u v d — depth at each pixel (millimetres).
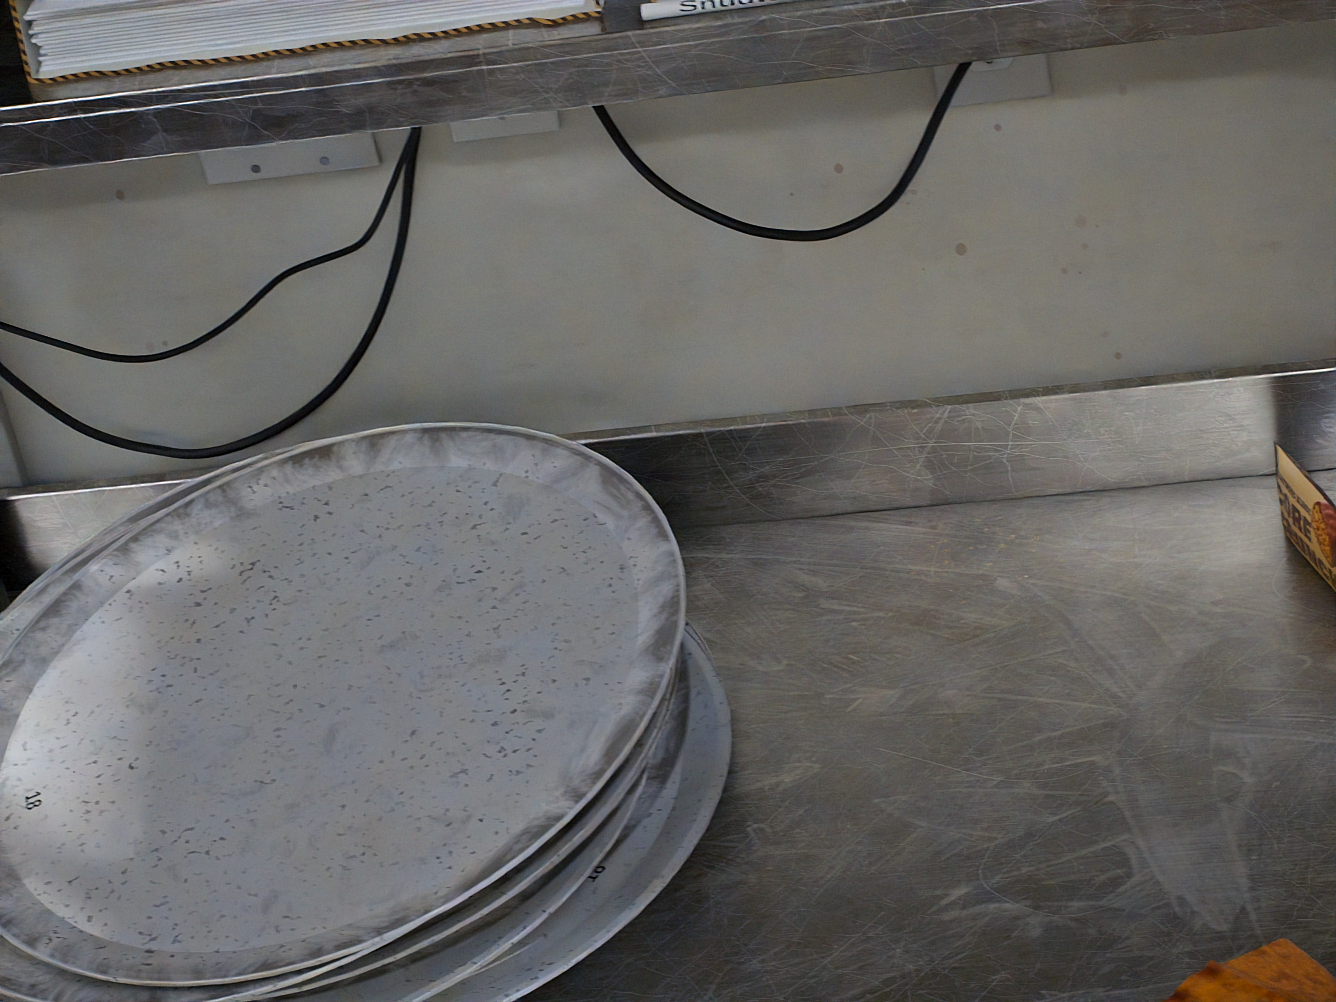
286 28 1827
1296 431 2176
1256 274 2170
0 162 1848
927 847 1935
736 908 1920
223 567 2131
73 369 2308
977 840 1932
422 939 1871
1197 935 1829
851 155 2157
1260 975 1725
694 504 2257
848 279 2204
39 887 1954
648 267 2216
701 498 2254
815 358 2239
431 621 2028
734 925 1907
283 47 1822
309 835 1918
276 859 1911
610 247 2212
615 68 1777
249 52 1824
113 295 2273
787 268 2205
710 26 1758
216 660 2063
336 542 2115
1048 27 1738
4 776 2040
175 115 1821
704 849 1971
